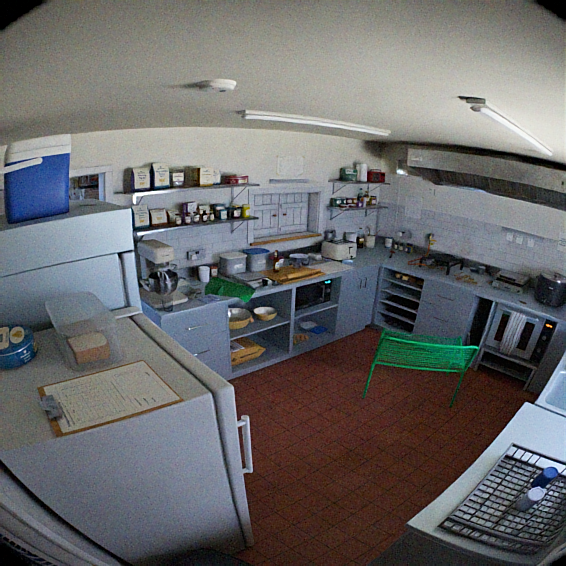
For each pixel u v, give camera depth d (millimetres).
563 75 397
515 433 1274
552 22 166
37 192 1004
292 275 3087
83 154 2159
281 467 2120
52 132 1698
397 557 953
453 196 3617
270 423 2570
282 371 3271
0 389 713
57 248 1032
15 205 961
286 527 1596
